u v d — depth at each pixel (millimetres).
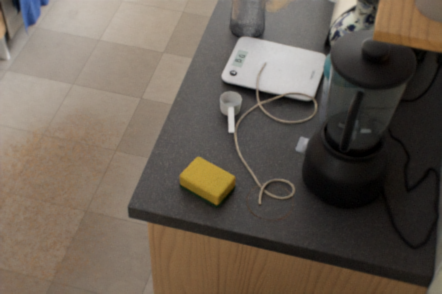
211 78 1622
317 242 1326
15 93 2856
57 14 3204
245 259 1402
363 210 1379
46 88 2880
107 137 2708
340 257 1310
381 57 1149
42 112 2789
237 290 1503
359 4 1477
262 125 1526
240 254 1393
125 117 2781
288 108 1563
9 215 2452
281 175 1433
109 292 2260
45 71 2948
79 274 2302
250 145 1486
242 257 1400
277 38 1723
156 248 1461
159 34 3127
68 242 2383
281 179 1420
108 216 2460
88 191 2531
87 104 2824
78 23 3165
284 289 1449
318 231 1343
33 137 2699
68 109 2803
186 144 1484
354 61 1165
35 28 3134
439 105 1581
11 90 2867
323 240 1330
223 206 1377
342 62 1164
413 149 1490
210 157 1461
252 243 1353
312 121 1538
